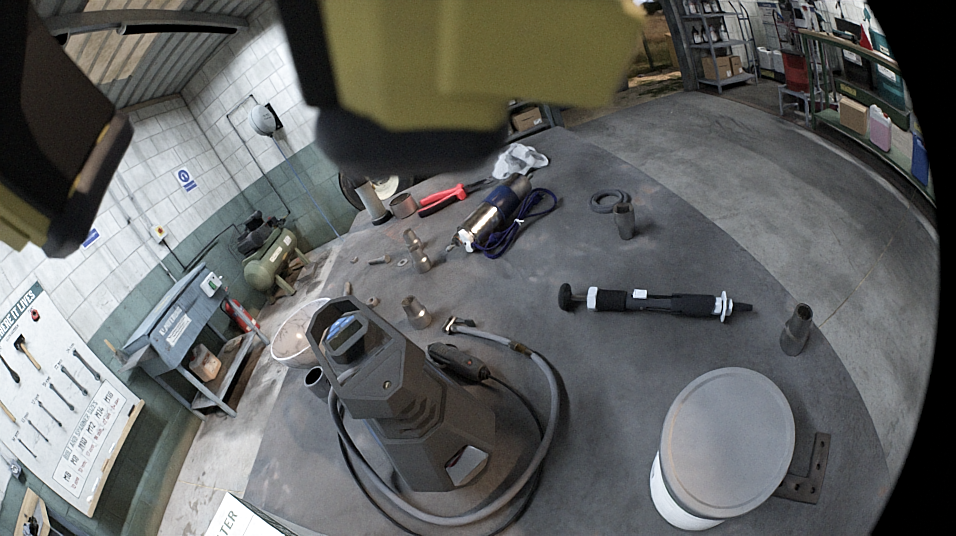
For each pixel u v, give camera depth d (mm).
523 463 241
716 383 136
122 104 1902
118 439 1307
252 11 2316
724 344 207
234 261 3102
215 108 2910
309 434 382
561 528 179
